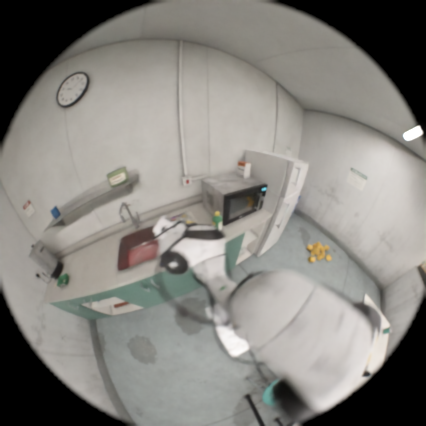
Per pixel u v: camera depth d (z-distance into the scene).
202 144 0.872
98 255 0.592
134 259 0.801
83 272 0.423
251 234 1.324
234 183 0.881
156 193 0.910
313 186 1.844
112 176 0.486
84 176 0.433
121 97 0.282
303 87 0.473
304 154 1.731
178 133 0.711
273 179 0.945
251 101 0.758
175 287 0.870
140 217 0.917
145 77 0.258
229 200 0.750
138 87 0.296
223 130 0.875
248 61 0.345
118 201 0.730
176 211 1.077
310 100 0.695
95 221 0.651
